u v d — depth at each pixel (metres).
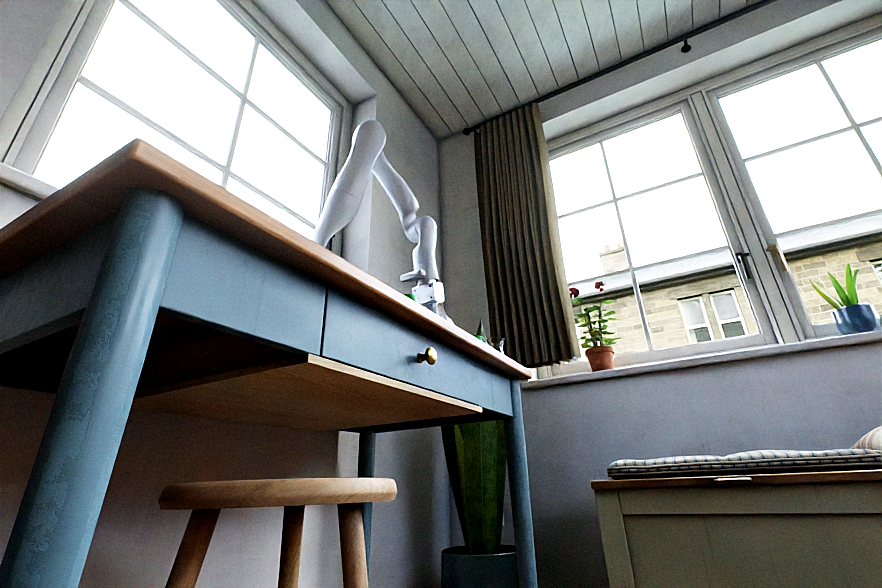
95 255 0.433
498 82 2.285
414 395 0.758
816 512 0.937
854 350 1.352
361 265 1.716
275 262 0.536
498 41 2.074
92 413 0.326
